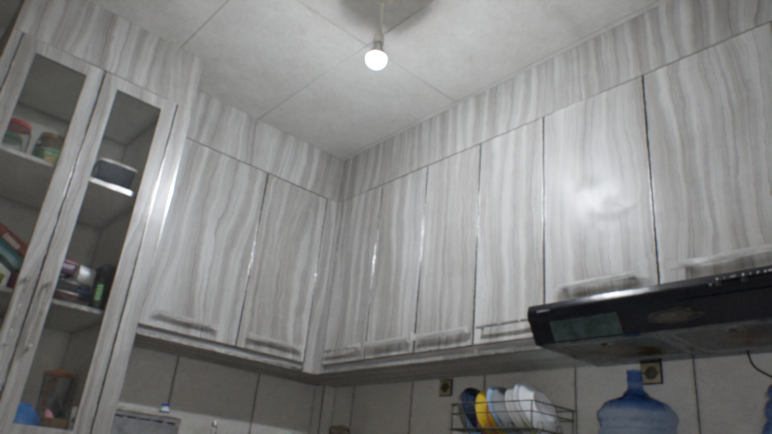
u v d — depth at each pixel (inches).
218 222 132.00
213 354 128.11
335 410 151.26
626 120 98.91
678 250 85.48
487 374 120.18
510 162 114.99
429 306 118.42
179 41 121.98
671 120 92.91
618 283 90.58
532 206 107.55
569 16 106.03
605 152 99.89
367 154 152.47
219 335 126.08
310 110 139.95
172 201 126.32
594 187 99.25
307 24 114.01
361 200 147.53
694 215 85.43
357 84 129.36
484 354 104.84
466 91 128.04
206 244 128.98
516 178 112.54
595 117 103.72
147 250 109.51
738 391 86.99
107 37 114.20
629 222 92.52
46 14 107.87
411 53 118.71
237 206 135.95
